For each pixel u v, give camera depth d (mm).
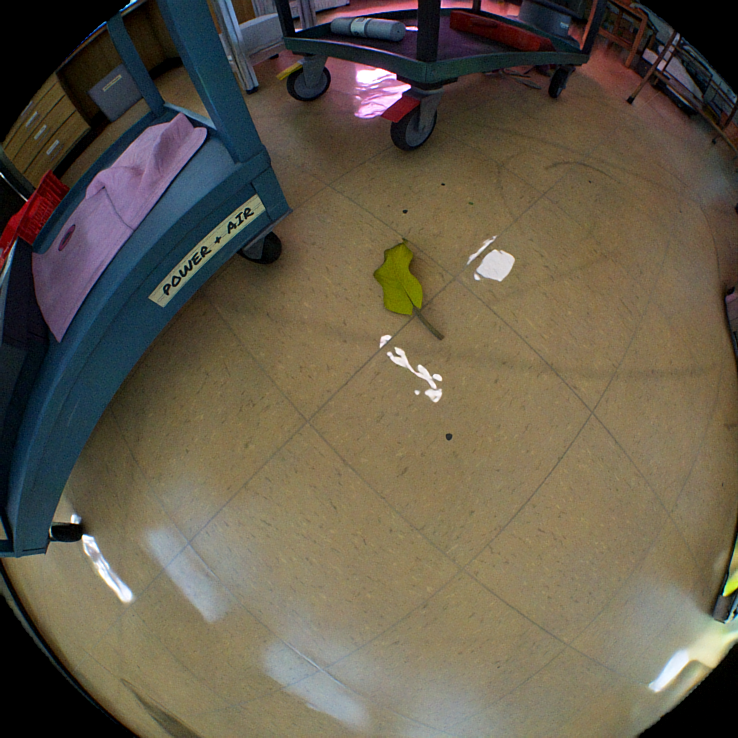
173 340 437
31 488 184
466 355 417
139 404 414
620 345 414
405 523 369
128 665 261
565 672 278
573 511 360
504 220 469
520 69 656
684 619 256
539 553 349
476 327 426
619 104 645
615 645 280
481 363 414
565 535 352
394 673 307
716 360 399
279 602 341
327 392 411
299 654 317
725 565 270
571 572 336
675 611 273
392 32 359
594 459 376
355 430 399
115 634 288
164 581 341
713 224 497
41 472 206
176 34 74
